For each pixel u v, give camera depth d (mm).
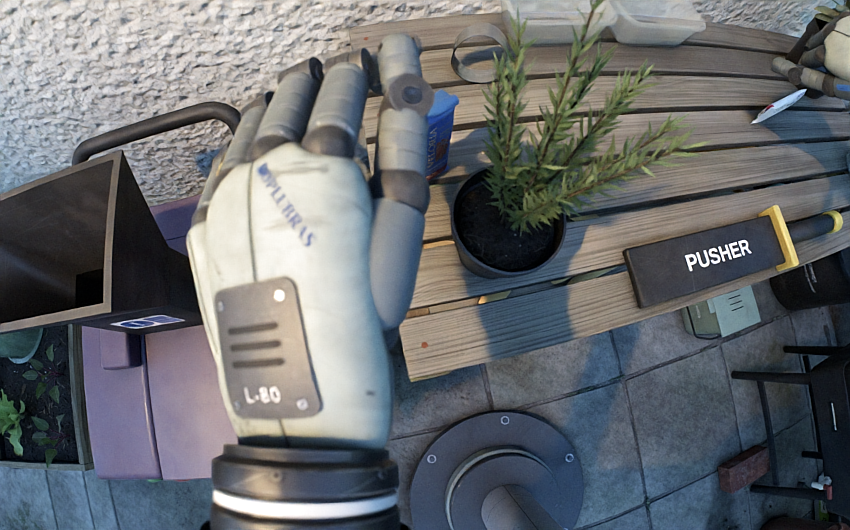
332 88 122
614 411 1147
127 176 246
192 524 972
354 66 129
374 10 470
